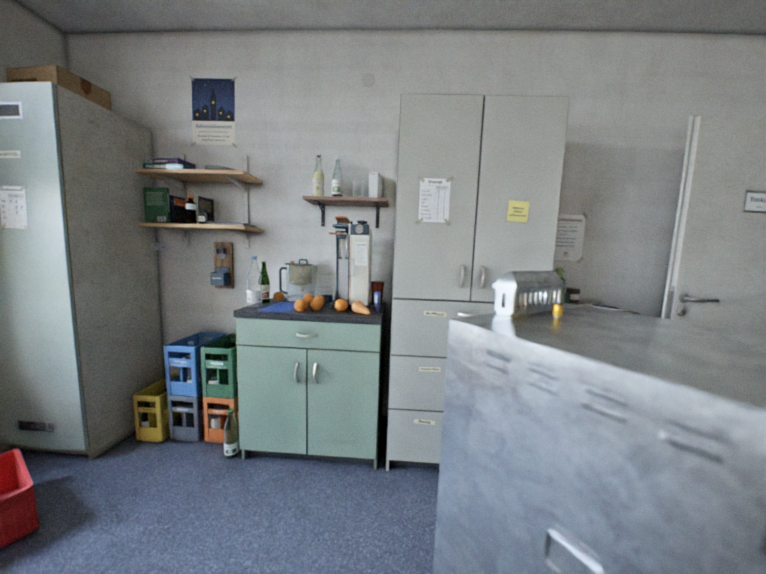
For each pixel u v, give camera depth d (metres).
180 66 1.759
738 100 1.624
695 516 0.419
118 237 1.620
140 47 1.758
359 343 1.435
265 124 1.775
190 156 1.821
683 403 0.428
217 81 1.759
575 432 0.561
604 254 1.762
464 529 0.825
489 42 1.657
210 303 1.928
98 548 1.071
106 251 1.555
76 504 1.250
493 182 1.314
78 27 1.715
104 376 1.570
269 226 1.847
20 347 1.433
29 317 1.411
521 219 1.324
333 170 1.786
